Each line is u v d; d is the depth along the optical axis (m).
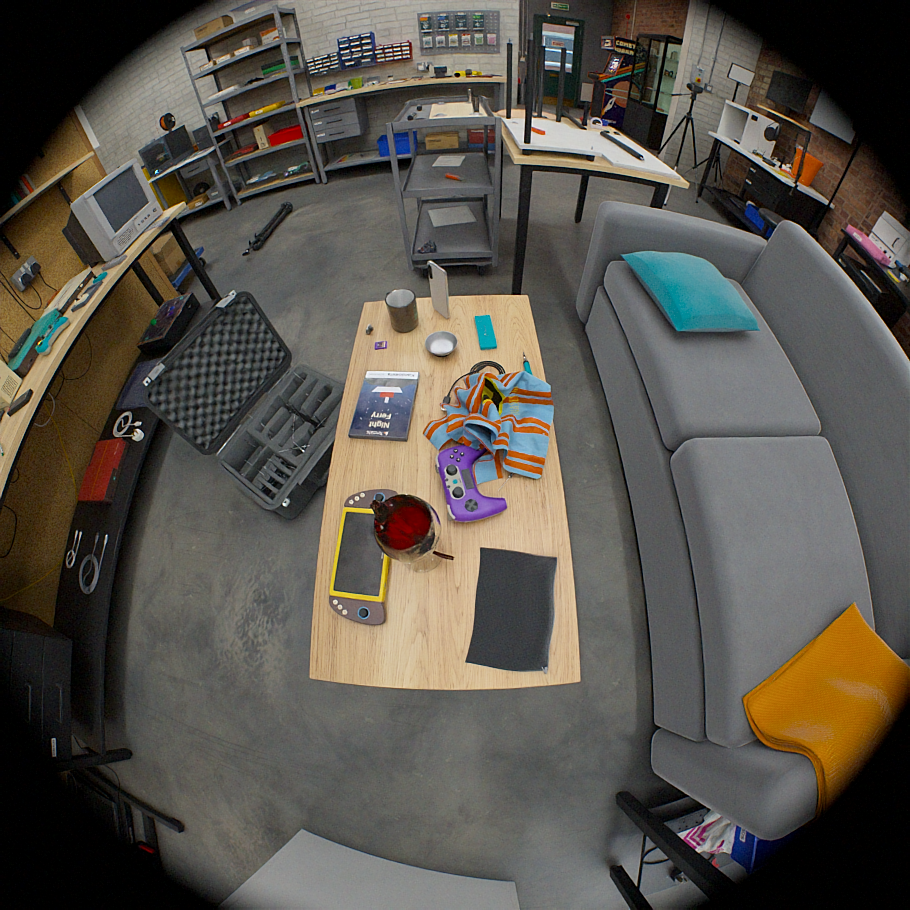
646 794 0.667
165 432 1.383
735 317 0.809
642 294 0.976
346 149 2.747
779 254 0.832
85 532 0.965
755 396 0.780
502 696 0.880
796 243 0.736
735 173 2.381
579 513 1.135
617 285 1.042
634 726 0.794
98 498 0.978
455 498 0.660
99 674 0.698
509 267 1.785
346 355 1.516
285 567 1.084
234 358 1.082
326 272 1.864
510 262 1.810
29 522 0.774
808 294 0.745
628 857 0.546
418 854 0.618
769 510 0.629
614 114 3.772
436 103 1.338
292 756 0.780
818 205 1.438
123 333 1.362
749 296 1.045
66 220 0.772
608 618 0.968
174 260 1.819
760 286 0.973
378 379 0.840
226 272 2.027
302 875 0.426
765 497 0.645
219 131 1.974
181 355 0.919
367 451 0.765
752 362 0.840
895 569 0.430
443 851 0.625
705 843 0.420
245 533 1.143
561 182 2.455
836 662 0.398
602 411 1.320
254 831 0.612
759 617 0.523
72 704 0.609
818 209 1.468
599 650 0.924
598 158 0.987
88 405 1.164
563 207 2.183
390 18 1.515
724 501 0.651
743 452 0.703
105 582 0.871
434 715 0.860
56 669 0.518
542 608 0.572
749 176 1.755
